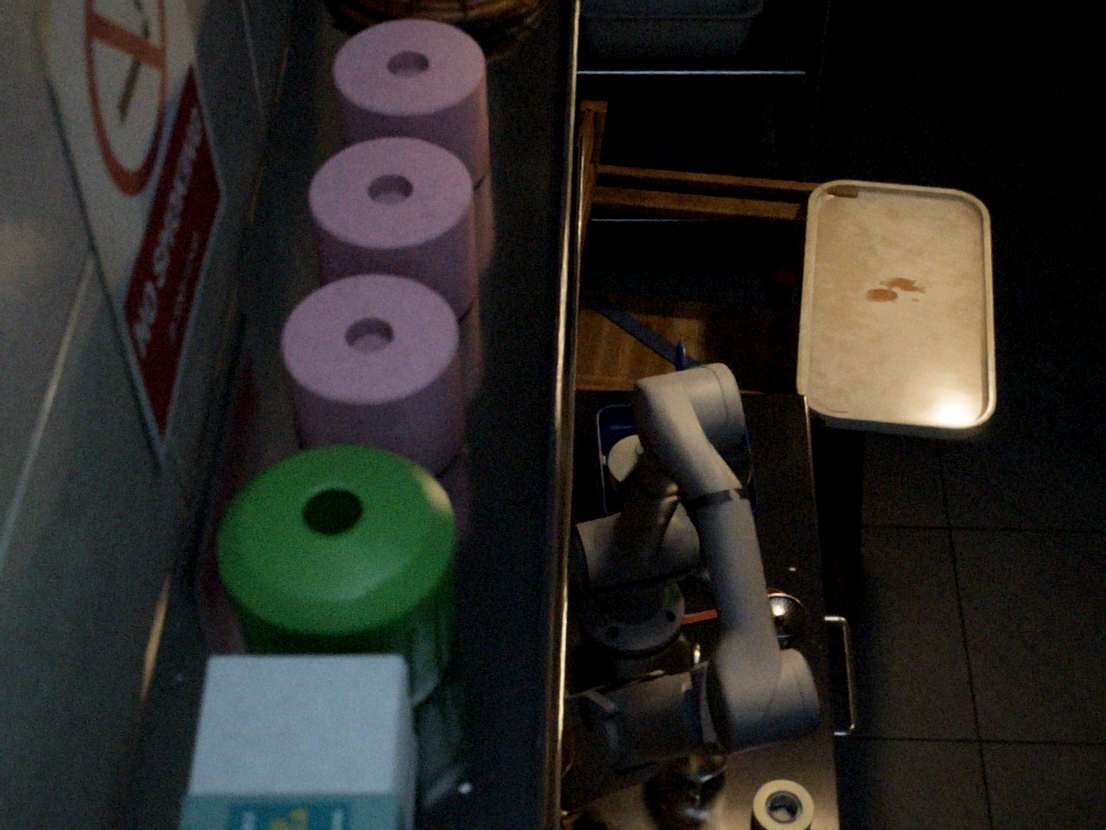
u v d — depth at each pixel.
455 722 0.870
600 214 3.103
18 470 0.698
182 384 0.966
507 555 0.937
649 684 1.452
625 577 1.668
